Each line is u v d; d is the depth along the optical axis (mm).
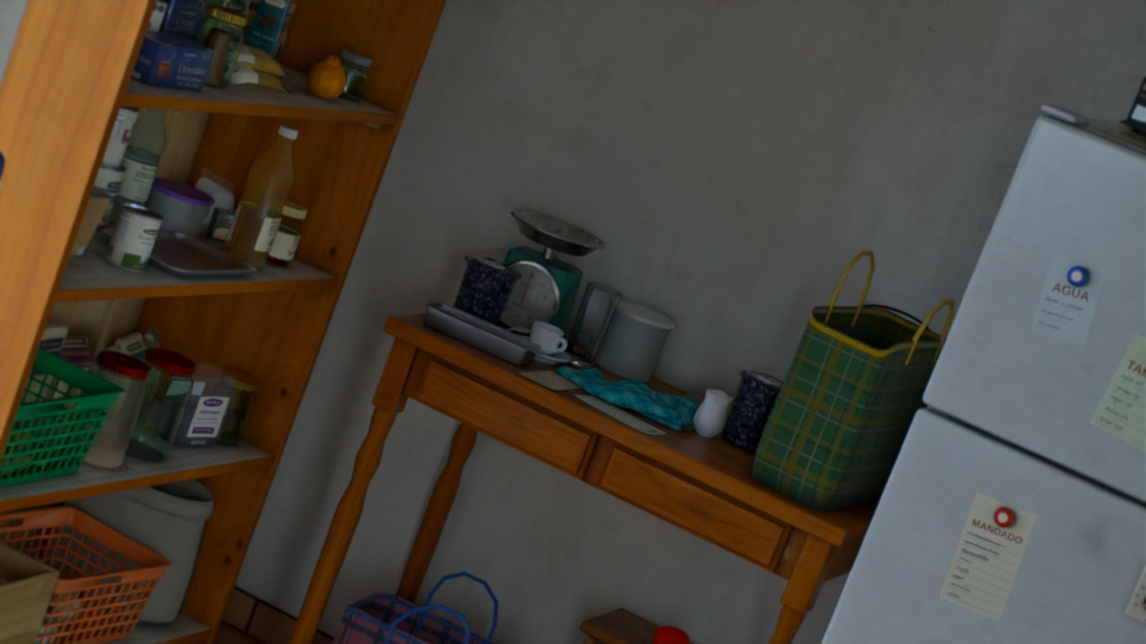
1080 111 4936
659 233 5276
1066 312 4226
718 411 4905
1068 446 4234
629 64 5286
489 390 4875
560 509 5387
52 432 4547
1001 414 4275
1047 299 4237
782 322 5183
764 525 4676
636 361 5307
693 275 5252
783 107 5163
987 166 5010
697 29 5226
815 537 4650
